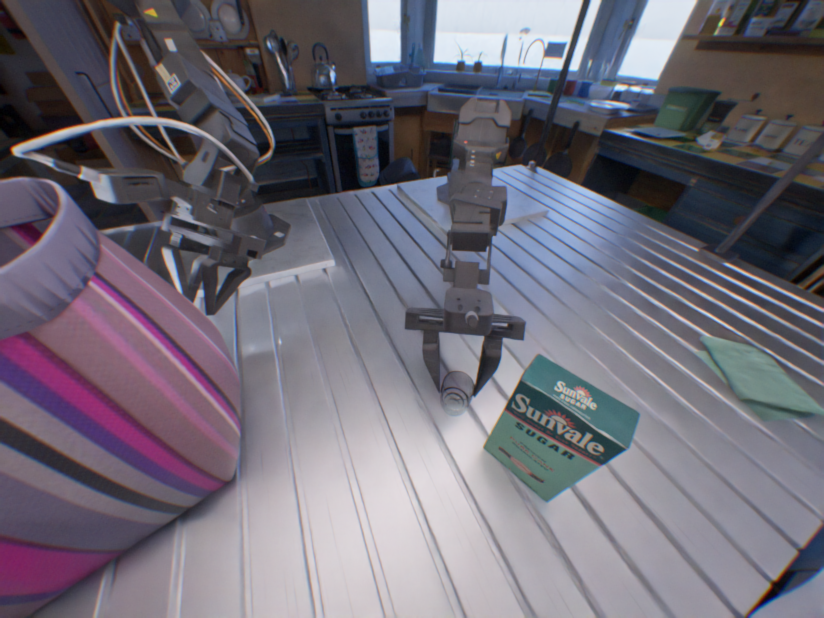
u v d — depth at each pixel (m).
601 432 0.224
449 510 0.327
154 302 0.236
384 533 0.311
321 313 0.547
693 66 1.660
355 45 2.215
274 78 2.135
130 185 0.266
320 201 0.899
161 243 0.707
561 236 0.779
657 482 0.353
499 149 0.507
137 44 1.673
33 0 1.166
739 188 1.232
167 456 0.244
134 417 0.211
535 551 0.303
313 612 0.268
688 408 0.431
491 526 0.317
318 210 0.854
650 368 0.474
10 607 0.228
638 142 1.508
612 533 0.316
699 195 1.362
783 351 0.507
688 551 0.306
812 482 0.357
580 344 0.508
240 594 0.275
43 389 0.172
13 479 0.182
